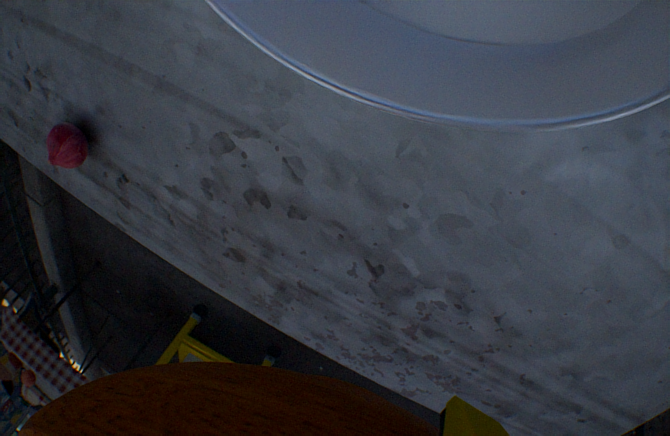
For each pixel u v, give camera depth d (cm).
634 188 18.3
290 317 35.7
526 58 15.3
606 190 19.1
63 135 29.8
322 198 26.9
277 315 36.3
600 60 12.5
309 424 5.3
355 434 5.3
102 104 29.6
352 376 186.6
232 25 13.4
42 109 33.3
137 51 25.4
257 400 5.6
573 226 21.1
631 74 10.6
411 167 23.2
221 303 191.4
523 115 11.9
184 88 25.8
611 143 17.7
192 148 28.6
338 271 30.2
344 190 25.9
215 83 24.7
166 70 25.5
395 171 23.7
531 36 16.1
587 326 24.5
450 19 17.2
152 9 23.1
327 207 27.1
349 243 28.2
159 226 35.6
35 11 26.6
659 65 9.7
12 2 26.9
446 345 30.6
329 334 35.1
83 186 37.3
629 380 25.5
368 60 14.9
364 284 30.0
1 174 156.8
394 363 34.2
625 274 21.2
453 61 15.8
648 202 18.3
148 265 199.1
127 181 33.8
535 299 25.0
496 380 30.9
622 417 28.1
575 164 19.2
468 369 31.3
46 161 37.9
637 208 18.8
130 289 224.0
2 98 35.3
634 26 12.3
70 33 26.6
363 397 6.8
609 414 28.5
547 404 30.5
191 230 34.0
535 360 28.0
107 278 229.6
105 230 198.1
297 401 5.8
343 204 26.5
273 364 207.3
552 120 11.3
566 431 31.8
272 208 29.0
